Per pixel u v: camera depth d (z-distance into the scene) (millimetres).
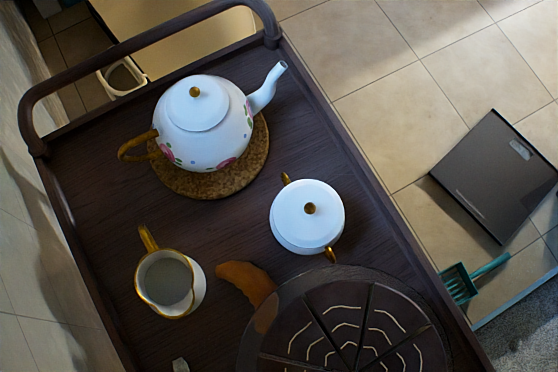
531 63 1644
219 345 673
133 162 681
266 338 546
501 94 1603
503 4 1717
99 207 727
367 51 1636
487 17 1696
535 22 1699
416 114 1571
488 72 1627
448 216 1473
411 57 1634
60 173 741
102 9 1546
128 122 769
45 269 660
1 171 674
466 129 1560
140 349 668
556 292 1364
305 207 633
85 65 721
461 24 1682
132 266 702
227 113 644
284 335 547
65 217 699
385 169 1513
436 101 1587
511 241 1454
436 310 693
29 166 833
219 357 668
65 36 1633
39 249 677
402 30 1666
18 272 560
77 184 737
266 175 748
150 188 737
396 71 1616
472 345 658
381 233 725
